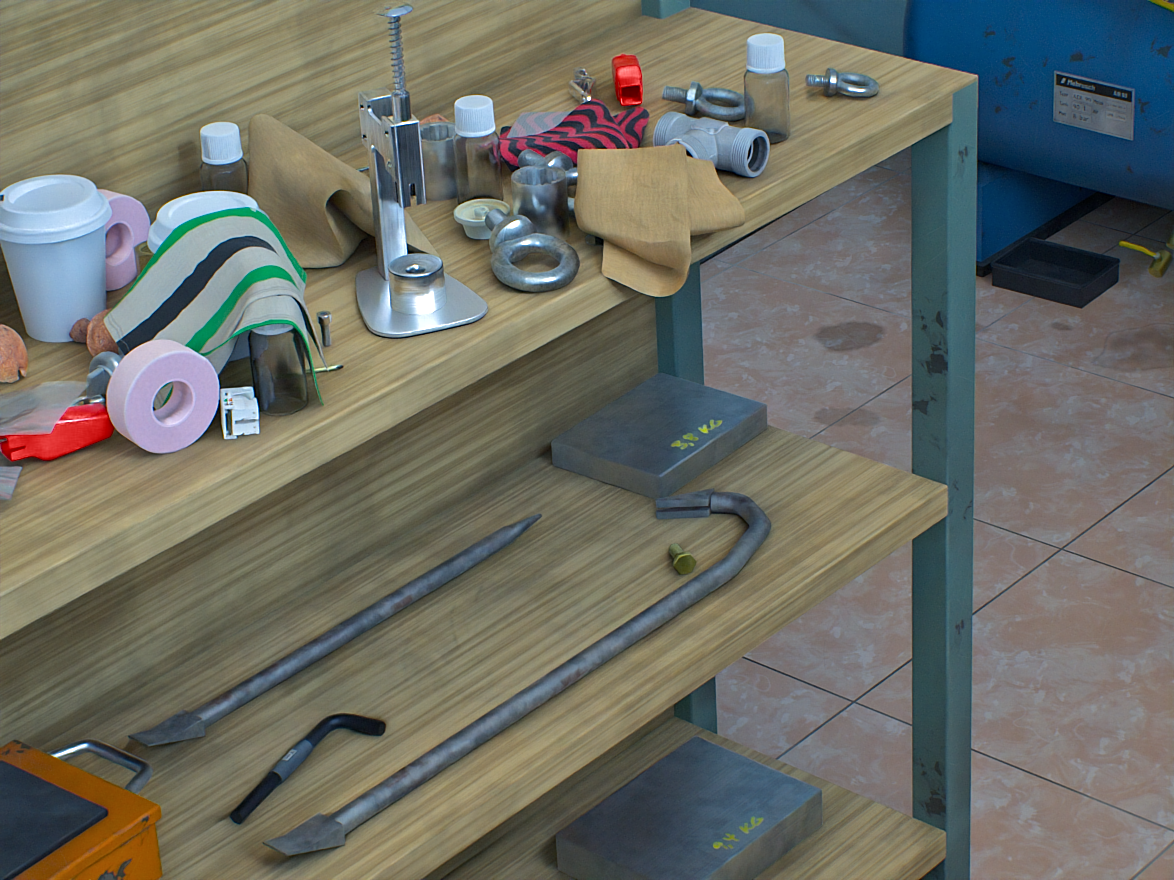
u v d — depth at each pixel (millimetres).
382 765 2202
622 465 2547
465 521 2523
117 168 2150
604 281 2094
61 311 2026
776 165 2248
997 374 3813
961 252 2447
